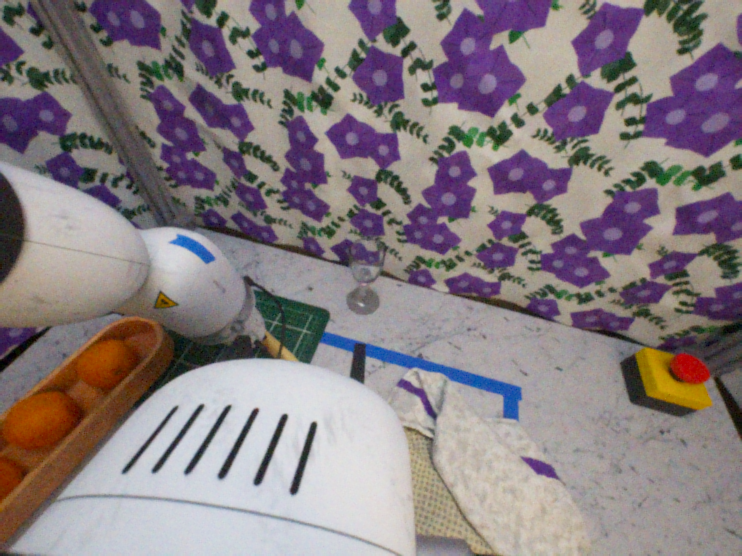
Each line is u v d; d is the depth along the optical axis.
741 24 0.248
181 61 0.404
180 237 0.238
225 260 0.273
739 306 0.425
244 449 0.056
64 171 0.447
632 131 0.323
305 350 0.469
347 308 0.527
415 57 0.325
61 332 0.464
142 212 0.571
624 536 0.354
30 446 0.334
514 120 0.334
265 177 0.500
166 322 0.250
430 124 0.364
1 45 0.352
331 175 0.456
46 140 0.418
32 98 0.391
